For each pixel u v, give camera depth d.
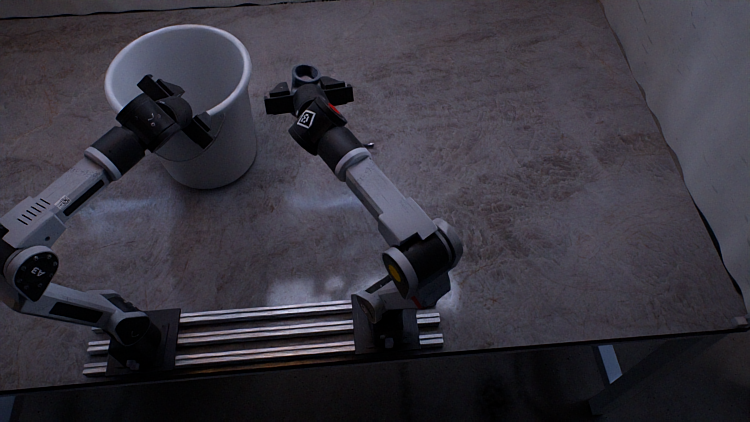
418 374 1.901
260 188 1.314
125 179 1.333
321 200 1.293
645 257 1.202
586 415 1.822
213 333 1.100
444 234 0.718
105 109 1.457
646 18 1.426
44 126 1.427
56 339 1.119
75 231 1.256
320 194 1.303
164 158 1.191
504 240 1.229
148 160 1.364
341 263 1.203
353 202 1.289
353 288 1.171
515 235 1.236
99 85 1.505
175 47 1.239
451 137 1.392
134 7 1.668
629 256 1.204
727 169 1.163
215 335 1.101
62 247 1.234
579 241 1.226
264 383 1.891
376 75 1.514
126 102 1.175
